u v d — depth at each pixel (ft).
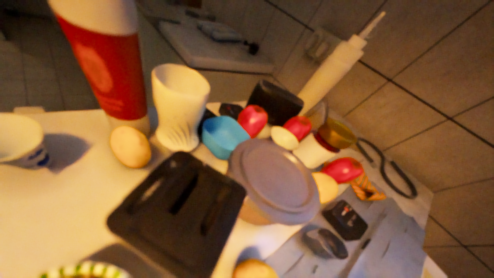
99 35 0.389
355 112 1.891
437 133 1.464
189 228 0.396
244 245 0.674
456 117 1.353
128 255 0.531
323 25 1.842
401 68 1.497
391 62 1.532
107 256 0.512
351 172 0.886
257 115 0.863
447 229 1.629
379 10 1.479
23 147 0.572
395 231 0.992
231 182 0.512
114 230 0.339
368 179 1.273
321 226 0.860
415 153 1.619
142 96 0.607
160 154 0.798
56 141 0.669
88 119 0.779
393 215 1.134
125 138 0.542
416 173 1.664
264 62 2.315
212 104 1.201
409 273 0.837
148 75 3.121
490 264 1.488
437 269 0.931
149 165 0.744
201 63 1.764
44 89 4.344
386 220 1.023
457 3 1.179
